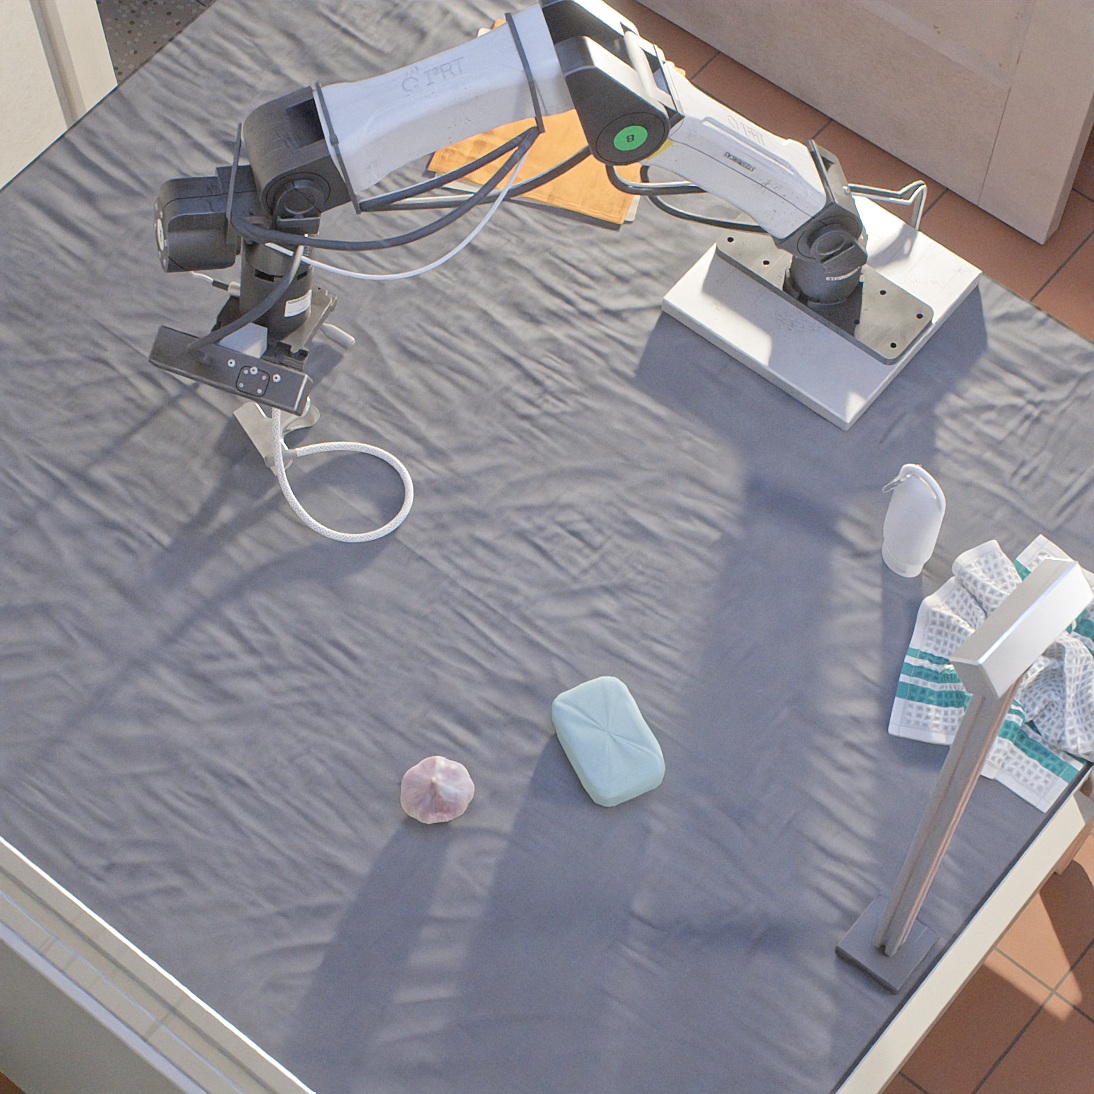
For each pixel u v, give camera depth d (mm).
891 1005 1706
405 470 1885
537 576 1852
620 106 1596
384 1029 1696
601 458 1898
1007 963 2626
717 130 1691
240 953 1720
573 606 1841
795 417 1915
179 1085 959
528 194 2005
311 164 1585
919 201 2015
